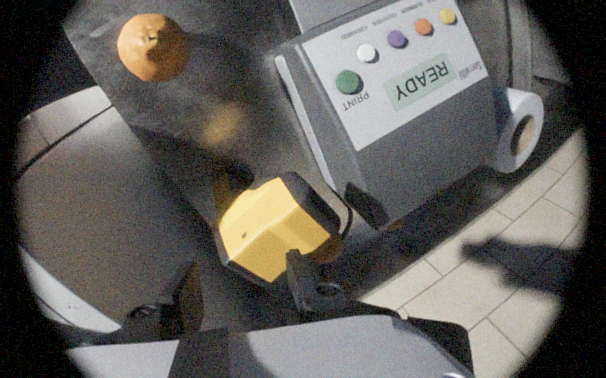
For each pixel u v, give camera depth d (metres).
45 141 0.207
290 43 0.239
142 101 0.287
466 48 0.254
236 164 0.357
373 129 0.244
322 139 0.304
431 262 0.492
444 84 0.253
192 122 0.319
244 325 0.434
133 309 0.084
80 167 0.243
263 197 0.232
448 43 0.250
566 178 0.487
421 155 0.269
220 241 0.230
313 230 0.215
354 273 0.523
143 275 0.256
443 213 0.549
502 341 0.337
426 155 0.271
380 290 0.490
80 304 0.169
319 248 0.418
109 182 0.284
